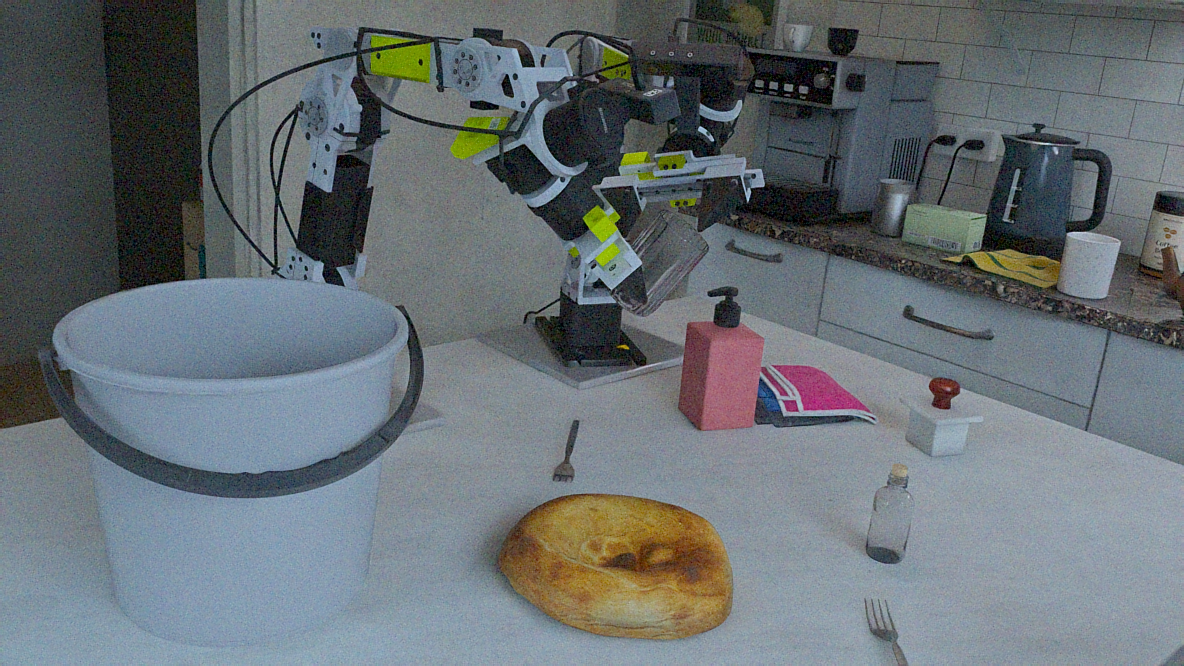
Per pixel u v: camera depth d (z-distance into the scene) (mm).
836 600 961
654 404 1398
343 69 1062
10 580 894
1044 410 1750
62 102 3280
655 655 860
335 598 866
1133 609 985
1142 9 1958
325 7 2167
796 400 1381
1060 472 1281
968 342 1837
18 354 3440
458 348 1556
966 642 911
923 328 1900
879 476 1230
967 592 992
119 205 4191
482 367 1486
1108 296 1700
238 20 2133
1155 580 1041
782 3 2557
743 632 901
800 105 2099
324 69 1085
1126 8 1978
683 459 1235
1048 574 1037
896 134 2192
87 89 3319
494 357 1530
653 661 852
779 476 1210
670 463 1222
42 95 3236
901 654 868
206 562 789
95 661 799
